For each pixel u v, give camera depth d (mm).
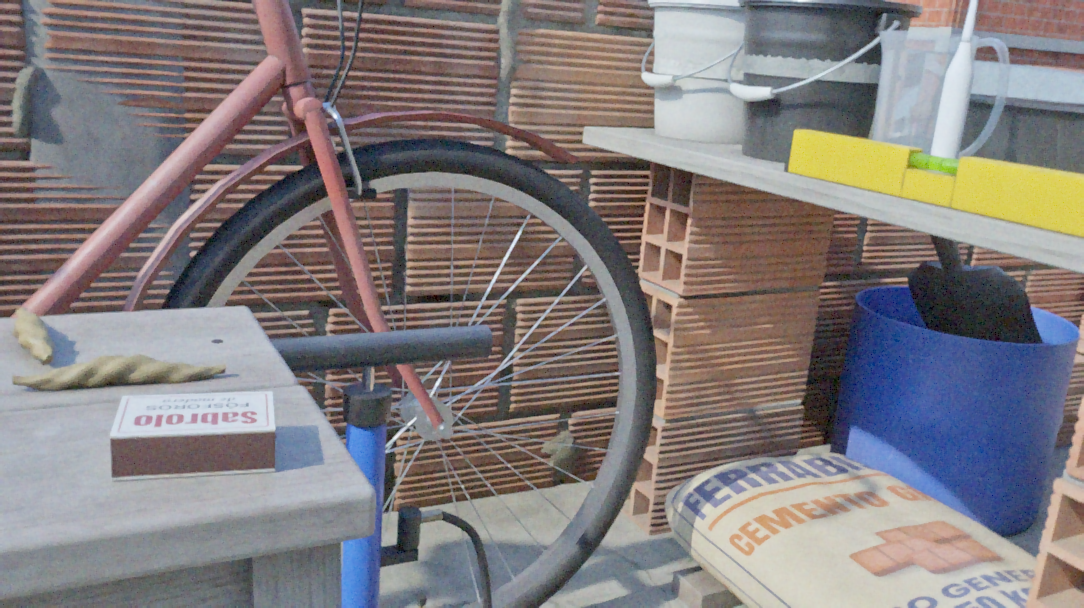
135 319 542
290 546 356
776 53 1190
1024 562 1289
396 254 1506
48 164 1248
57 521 326
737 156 1262
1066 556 936
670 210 1505
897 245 1986
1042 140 1029
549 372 1684
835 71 1165
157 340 510
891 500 1424
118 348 494
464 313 1576
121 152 1282
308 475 372
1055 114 1009
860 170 1029
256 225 1021
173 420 368
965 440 1644
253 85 999
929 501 1443
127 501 342
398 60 1416
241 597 375
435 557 1490
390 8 1396
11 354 474
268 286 1420
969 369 1615
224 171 1348
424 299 1563
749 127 1256
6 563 312
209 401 388
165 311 560
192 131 1319
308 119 998
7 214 1243
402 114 1063
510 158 1145
